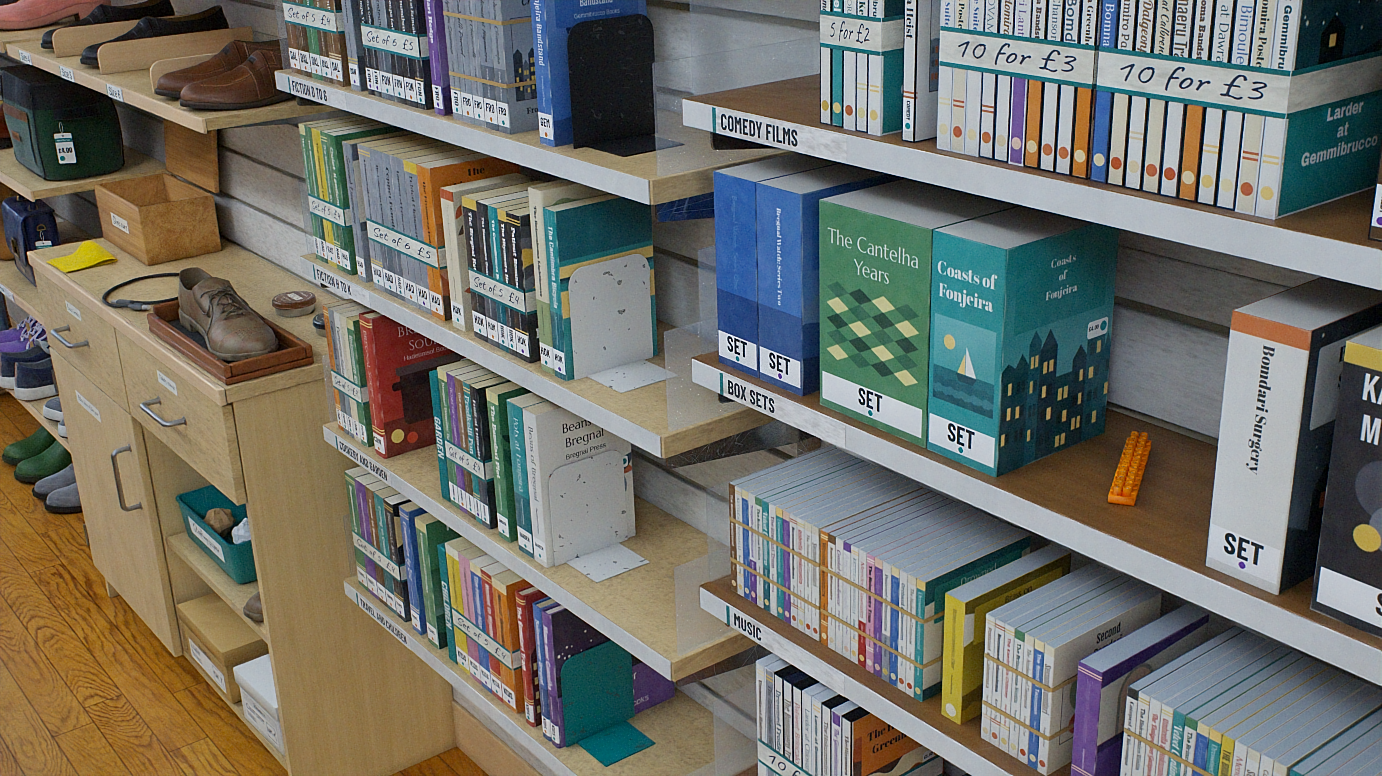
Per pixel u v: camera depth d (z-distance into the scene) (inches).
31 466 155.41
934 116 48.00
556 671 76.38
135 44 102.09
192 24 105.89
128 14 113.00
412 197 75.26
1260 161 38.29
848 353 52.88
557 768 77.33
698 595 70.83
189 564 109.90
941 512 58.29
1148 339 51.63
